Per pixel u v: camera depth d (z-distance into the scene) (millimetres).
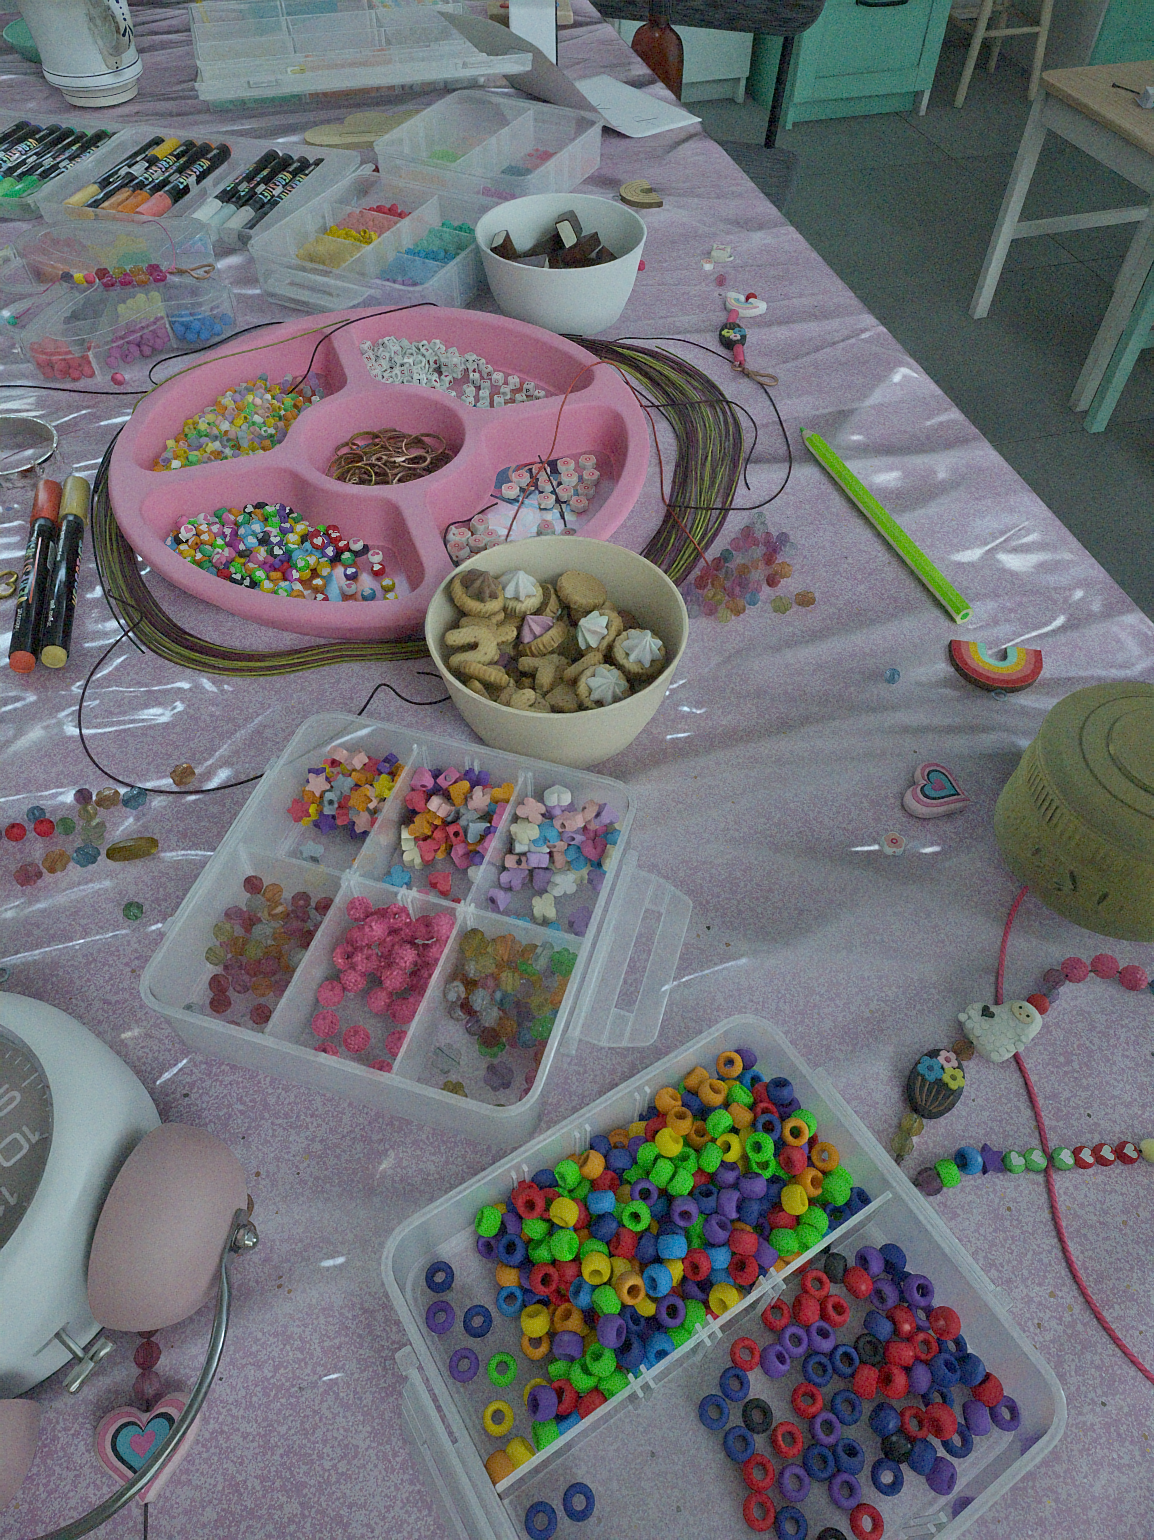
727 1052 349
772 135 1608
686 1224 314
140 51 1034
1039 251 2406
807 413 632
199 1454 295
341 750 434
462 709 433
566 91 871
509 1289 313
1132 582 1670
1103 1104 361
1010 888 417
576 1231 317
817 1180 326
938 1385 298
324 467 587
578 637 448
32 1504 287
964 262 2368
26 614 496
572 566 479
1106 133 1768
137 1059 369
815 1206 321
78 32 885
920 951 398
